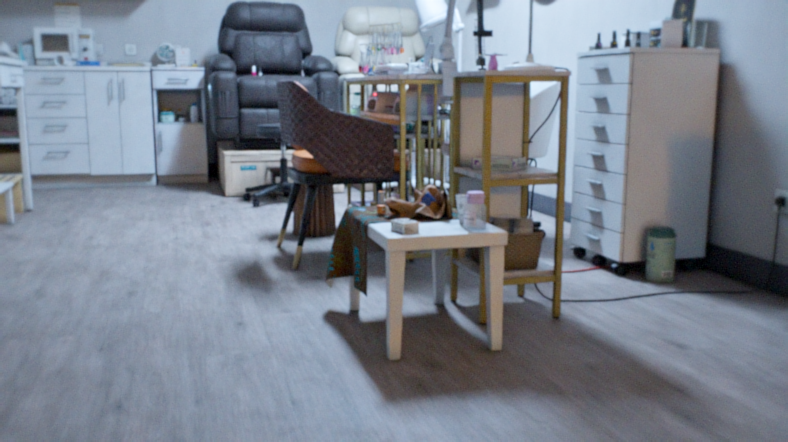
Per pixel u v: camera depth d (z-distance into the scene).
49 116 5.660
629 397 1.898
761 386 1.969
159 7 6.275
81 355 2.190
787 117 2.770
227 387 1.958
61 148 5.717
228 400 1.876
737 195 3.037
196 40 6.393
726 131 3.082
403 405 1.848
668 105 3.035
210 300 2.760
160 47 6.223
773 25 2.815
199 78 5.977
